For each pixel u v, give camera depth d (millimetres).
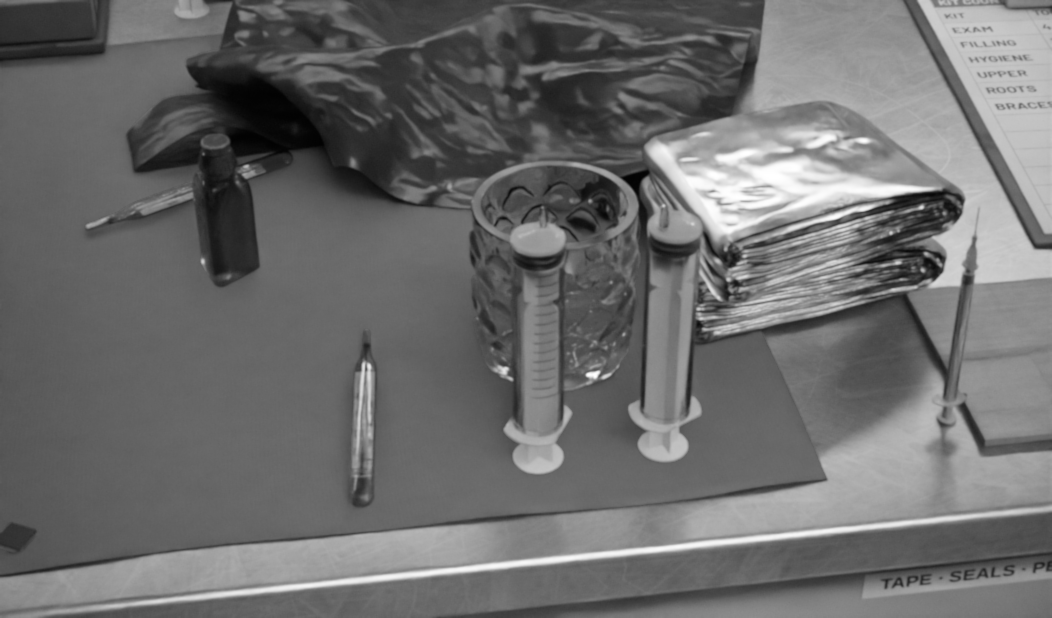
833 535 866
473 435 917
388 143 1083
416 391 947
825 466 901
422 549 855
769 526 867
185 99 1138
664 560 859
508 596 857
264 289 1021
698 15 1264
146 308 1006
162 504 879
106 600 829
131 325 992
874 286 1000
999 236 1063
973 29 1259
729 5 1280
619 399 943
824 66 1226
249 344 980
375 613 851
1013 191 1096
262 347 978
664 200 1009
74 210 1084
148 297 1014
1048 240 1054
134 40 1257
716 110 1141
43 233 1065
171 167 1122
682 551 858
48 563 846
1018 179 1105
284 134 1150
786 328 992
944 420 927
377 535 862
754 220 946
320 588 838
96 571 843
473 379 953
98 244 1054
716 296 950
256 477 895
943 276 1031
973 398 936
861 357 971
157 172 1119
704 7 1275
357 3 1240
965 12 1280
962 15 1276
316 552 853
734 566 867
